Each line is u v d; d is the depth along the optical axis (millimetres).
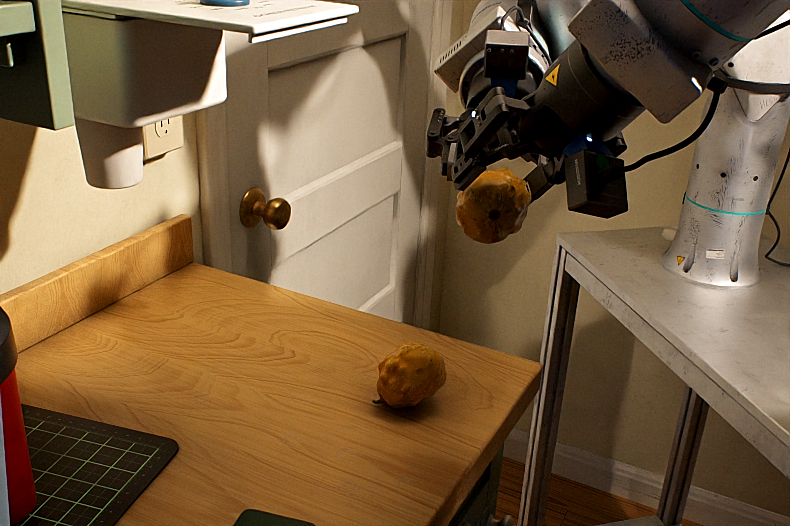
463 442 822
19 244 939
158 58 722
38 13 564
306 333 1004
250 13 663
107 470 754
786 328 1199
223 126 1201
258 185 1334
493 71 810
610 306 1332
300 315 1045
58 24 579
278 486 749
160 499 727
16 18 553
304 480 759
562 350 1557
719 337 1165
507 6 967
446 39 1813
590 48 555
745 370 1087
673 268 1354
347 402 875
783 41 1157
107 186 820
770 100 1195
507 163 1978
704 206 1298
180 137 1090
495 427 848
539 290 2058
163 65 730
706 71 551
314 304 1073
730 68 1189
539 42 895
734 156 1245
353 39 1494
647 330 1234
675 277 1342
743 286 1314
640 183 1846
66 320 984
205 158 1176
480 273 2120
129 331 989
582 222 1942
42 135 933
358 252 1732
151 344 964
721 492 2021
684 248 1342
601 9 538
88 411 839
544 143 657
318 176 1516
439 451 807
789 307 1262
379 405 873
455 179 704
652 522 1852
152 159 1100
